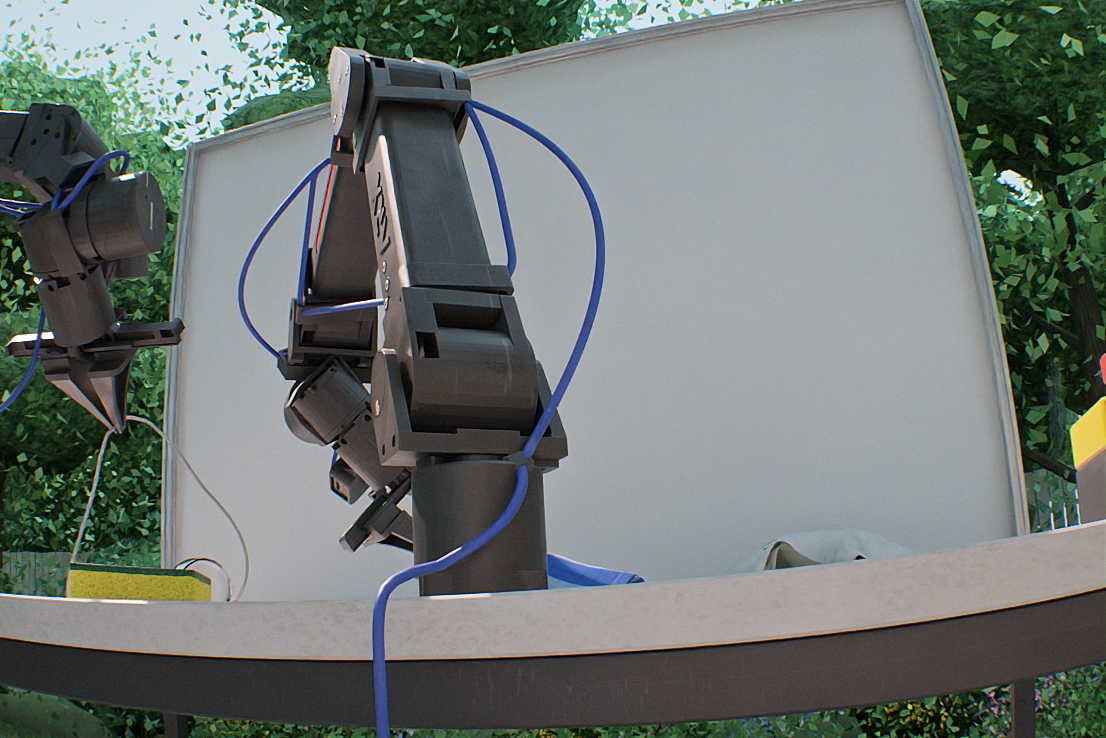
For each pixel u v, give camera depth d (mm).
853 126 1369
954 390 1228
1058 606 318
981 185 10551
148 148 9871
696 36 1489
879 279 1300
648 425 1348
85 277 671
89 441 7283
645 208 1436
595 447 1363
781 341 1321
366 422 800
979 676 322
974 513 1178
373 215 571
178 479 1571
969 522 1177
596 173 1477
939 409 1228
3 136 667
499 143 1545
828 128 1381
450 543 408
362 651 389
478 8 7271
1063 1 4189
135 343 707
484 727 375
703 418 1327
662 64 1494
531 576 408
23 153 655
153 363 8070
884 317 1284
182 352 1637
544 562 424
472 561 403
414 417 439
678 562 1285
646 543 1305
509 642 371
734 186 1402
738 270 1367
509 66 1559
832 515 1238
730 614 349
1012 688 1074
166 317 8787
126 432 7505
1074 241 5902
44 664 453
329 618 397
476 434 430
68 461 7561
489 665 381
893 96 1362
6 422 6700
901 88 1361
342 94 626
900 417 1243
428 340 464
